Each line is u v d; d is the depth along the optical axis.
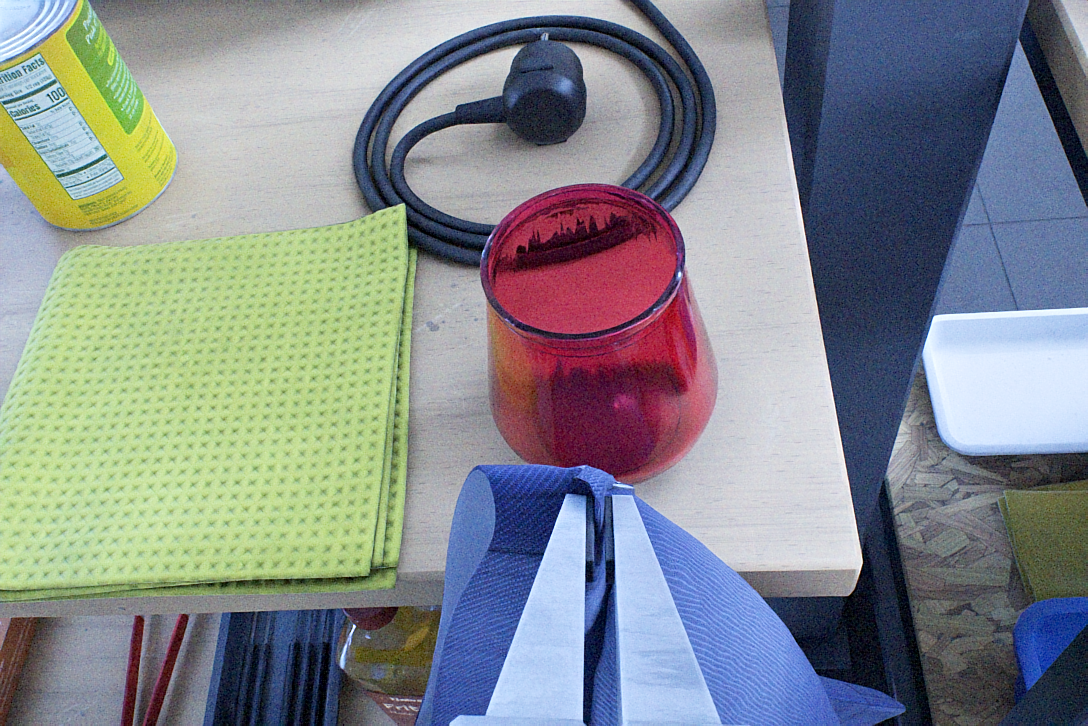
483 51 0.525
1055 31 0.491
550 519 0.252
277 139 0.511
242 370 0.418
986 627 1.056
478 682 0.294
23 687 1.000
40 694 0.994
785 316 0.401
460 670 0.289
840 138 0.538
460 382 0.405
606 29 0.518
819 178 0.563
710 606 0.286
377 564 0.357
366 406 0.395
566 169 0.469
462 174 0.477
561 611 0.192
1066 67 0.481
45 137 0.442
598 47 0.518
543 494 0.250
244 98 0.535
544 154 0.477
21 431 0.407
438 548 0.363
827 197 0.576
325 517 0.369
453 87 0.516
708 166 0.456
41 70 0.420
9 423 0.411
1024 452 1.115
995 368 1.232
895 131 0.533
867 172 0.559
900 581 1.238
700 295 0.413
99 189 0.472
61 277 0.459
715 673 0.297
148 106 0.490
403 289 0.429
